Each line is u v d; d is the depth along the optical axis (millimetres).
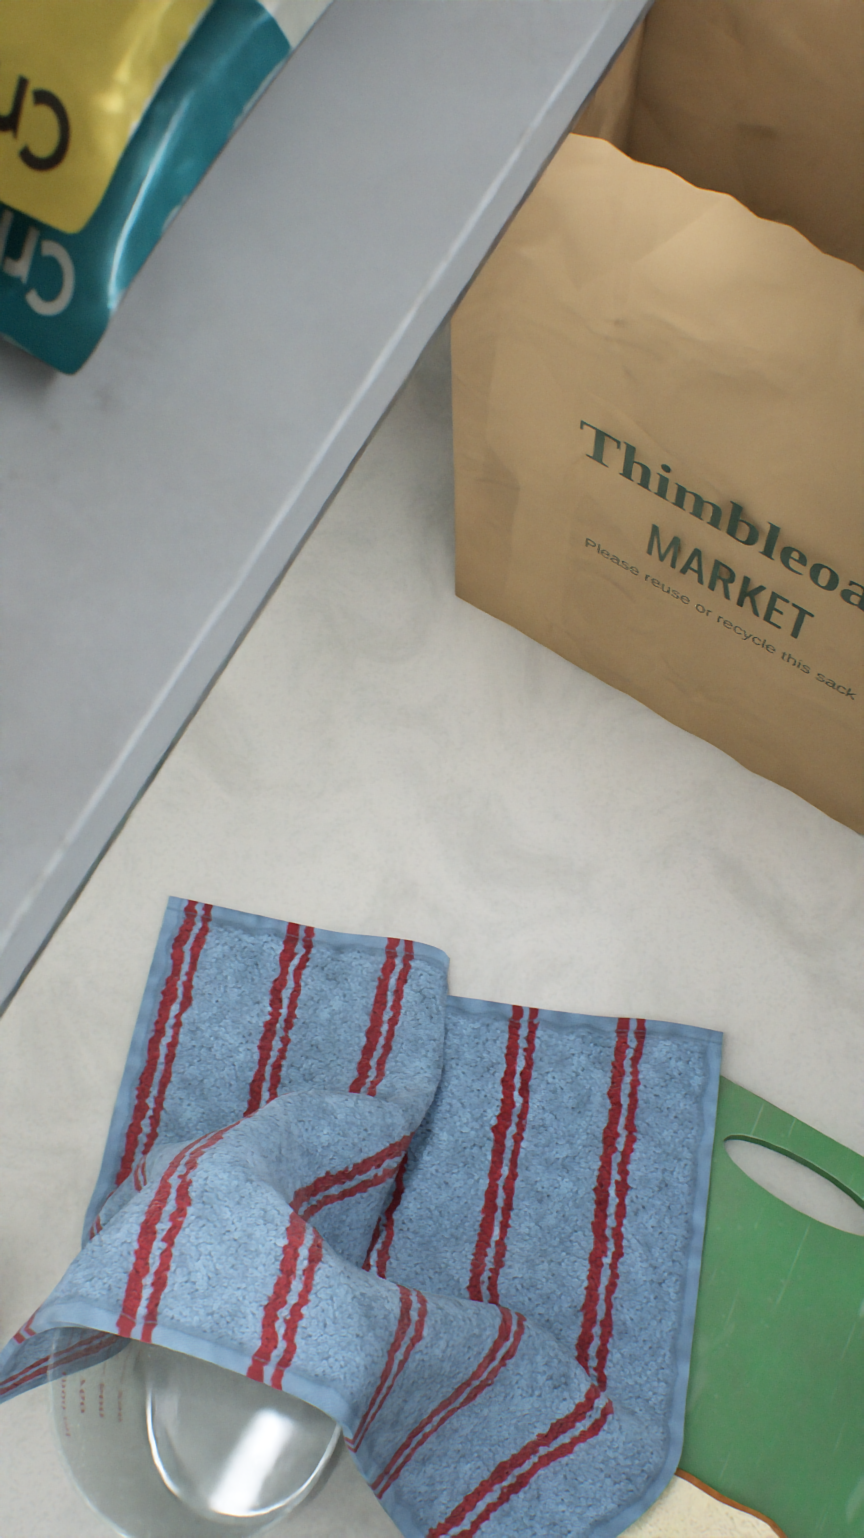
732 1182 776
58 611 376
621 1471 707
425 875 843
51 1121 800
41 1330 625
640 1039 801
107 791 362
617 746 867
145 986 824
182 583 378
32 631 374
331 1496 738
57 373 399
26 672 370
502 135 423
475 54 433
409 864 845
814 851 845
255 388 396
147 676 369
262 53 401
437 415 942
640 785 859
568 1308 749
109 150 347
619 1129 783
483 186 417
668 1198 769
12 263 382
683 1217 766
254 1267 624
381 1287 647
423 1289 754
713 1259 763
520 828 851
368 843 849
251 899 840
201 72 390
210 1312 622
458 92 428
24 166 347
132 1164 788
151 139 385
